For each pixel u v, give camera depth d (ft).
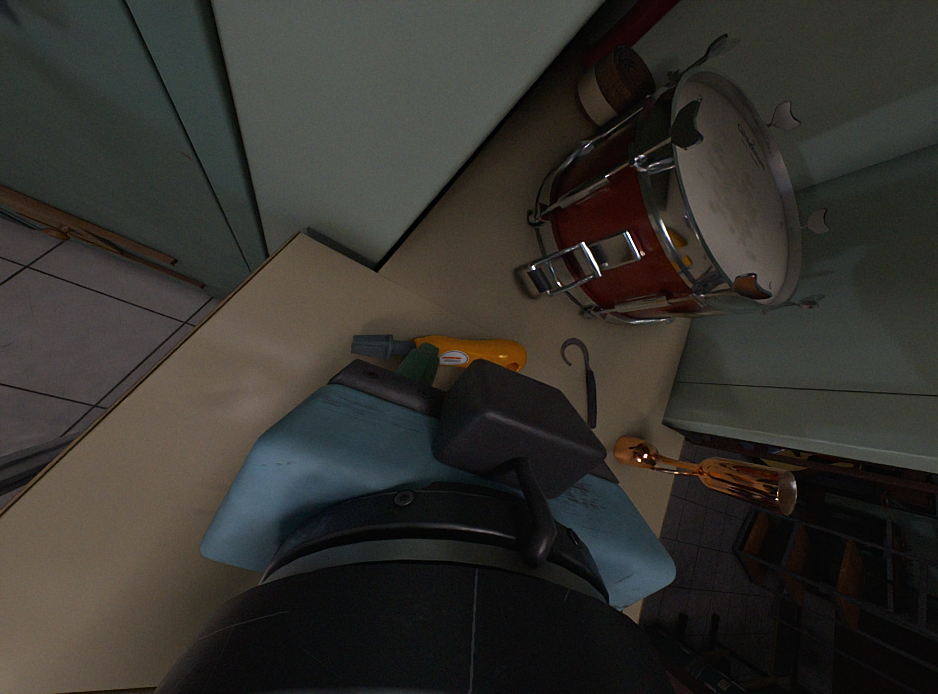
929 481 5.837
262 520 0.186
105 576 0.461
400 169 0.409
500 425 0.187
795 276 0.996
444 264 0.803
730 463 0.826
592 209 0.823
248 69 0.340
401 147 0.373
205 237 0.990
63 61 0.421
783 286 0.992
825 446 0.913
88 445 0.464
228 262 1.209
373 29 0.261
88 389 2.227
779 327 1.164
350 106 0.342
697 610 5.961
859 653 7.451
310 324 0.631
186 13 0.292
